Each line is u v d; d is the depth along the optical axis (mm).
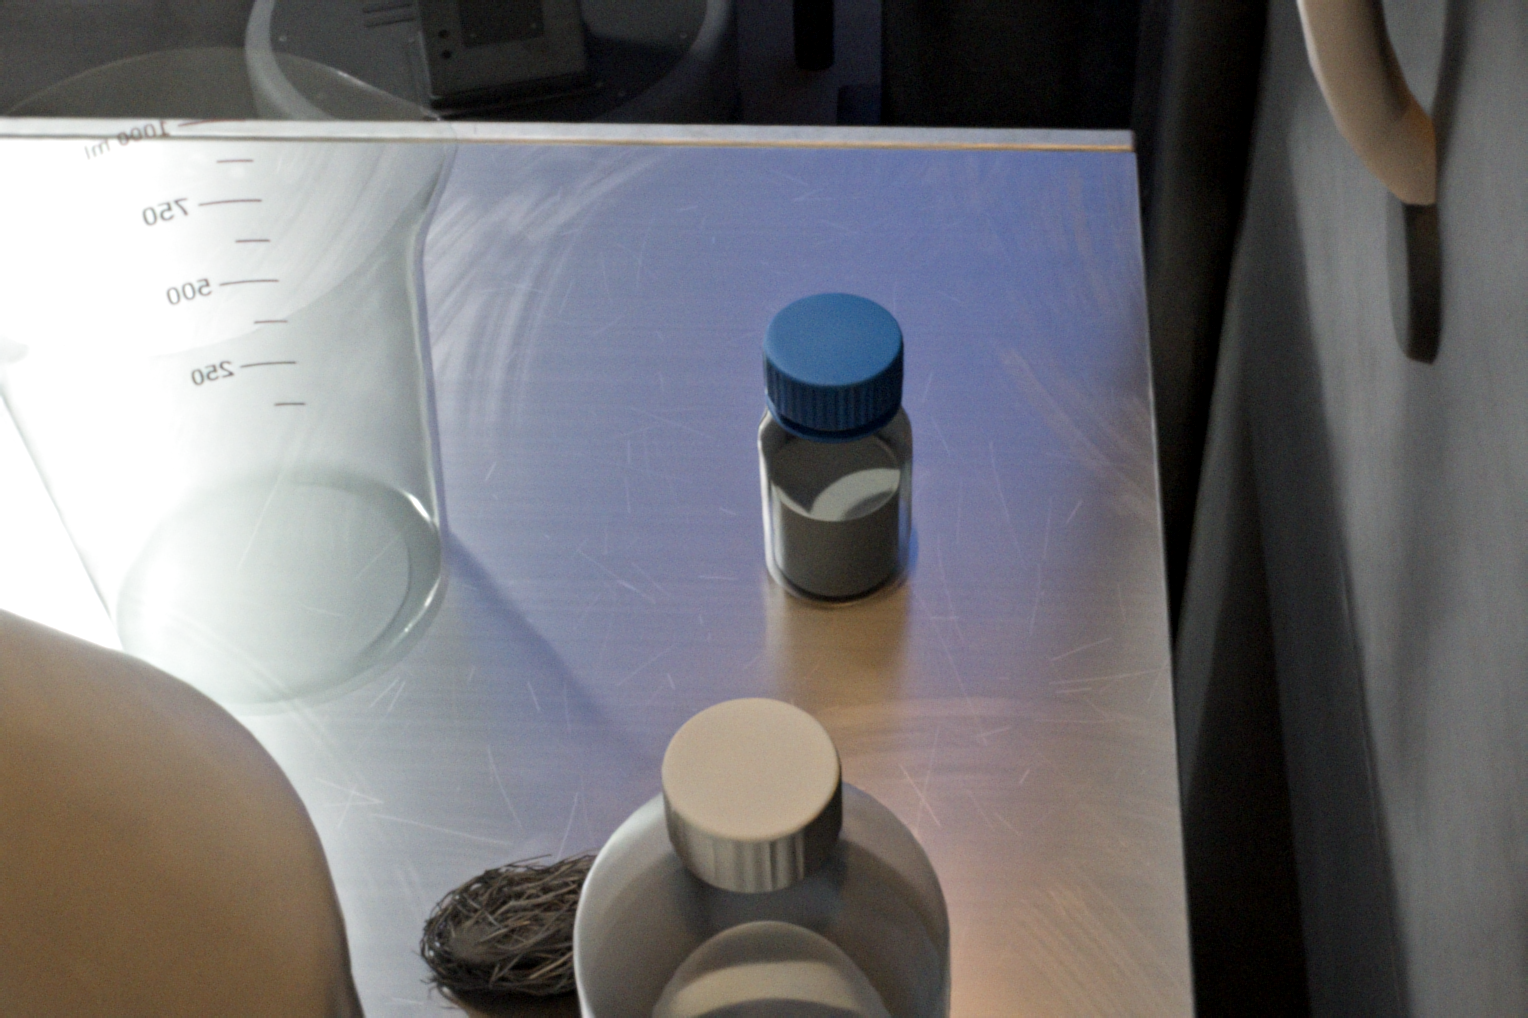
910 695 652
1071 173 800
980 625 668
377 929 606
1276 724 733
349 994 400
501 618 676
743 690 655
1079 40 2053
